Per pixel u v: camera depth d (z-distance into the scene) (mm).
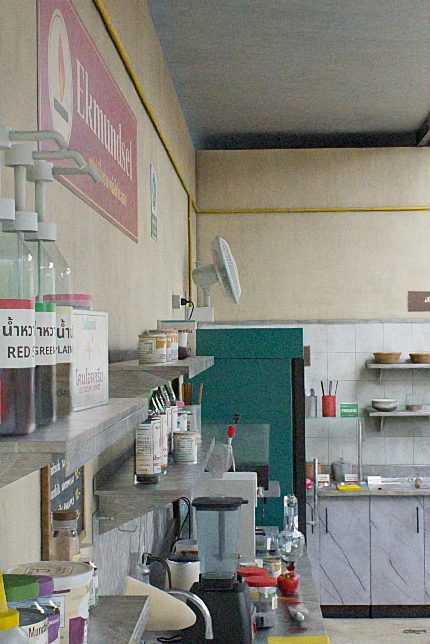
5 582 1257
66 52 2500
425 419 7792
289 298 7844
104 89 3127
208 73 6012
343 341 7819
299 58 5711
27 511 2036
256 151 7868
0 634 1218
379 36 5311
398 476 7778
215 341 5440
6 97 1904
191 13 4902
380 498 7188
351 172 7843
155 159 4733
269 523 5418
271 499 5419
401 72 6038
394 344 7807
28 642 1230
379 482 7430
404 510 7182
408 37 5334
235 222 7865
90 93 2859
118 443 3371
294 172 7857
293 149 7859
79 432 1161
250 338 5435
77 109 2646
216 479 4445
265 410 5427
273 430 5424
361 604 7182
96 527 2869
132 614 1711
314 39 5351
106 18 3089
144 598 1816
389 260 7825
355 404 7502
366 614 7239
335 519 7196
